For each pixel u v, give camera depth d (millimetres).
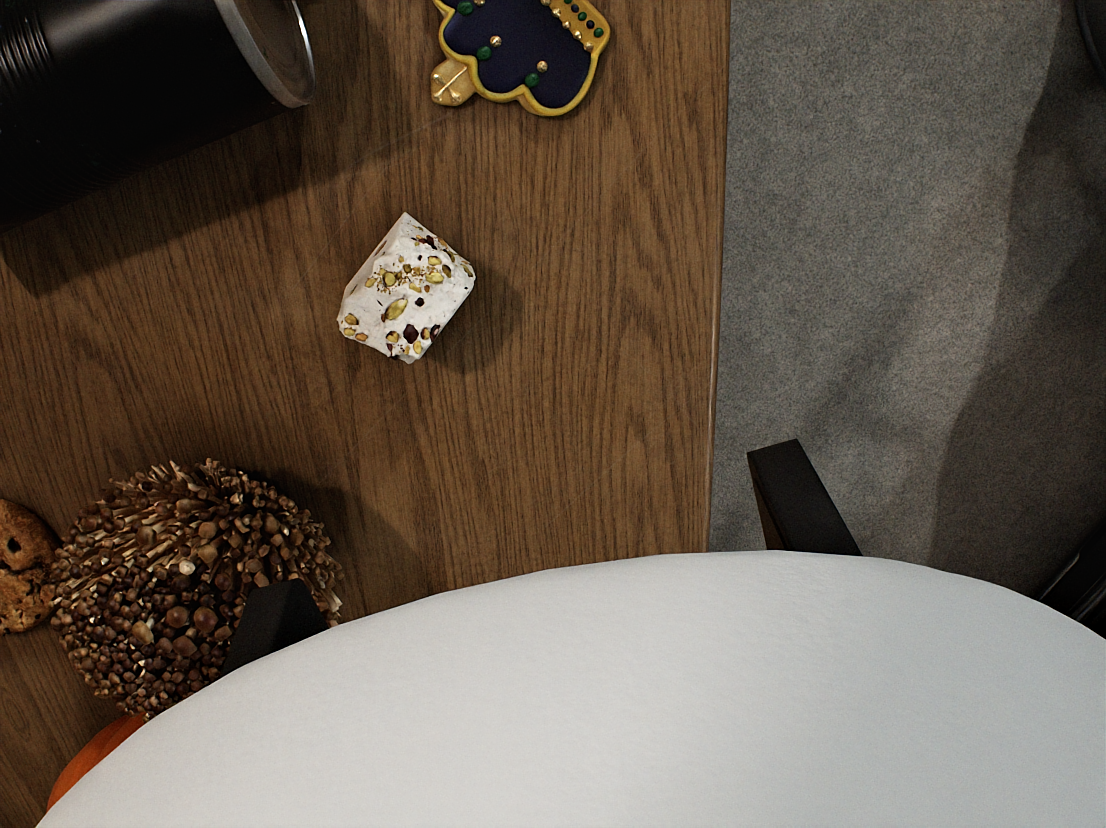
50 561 520
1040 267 1282
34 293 460
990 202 1235
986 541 1504
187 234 451
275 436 505
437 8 409
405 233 429
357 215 452
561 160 445
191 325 473
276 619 72
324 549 488
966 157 1204
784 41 1127
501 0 401
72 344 474
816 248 1255
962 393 1371
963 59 1144
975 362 1348
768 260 1260
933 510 1468
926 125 1182
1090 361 1357
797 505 65
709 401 509
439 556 548
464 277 419
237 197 444
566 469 524
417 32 414
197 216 447
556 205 455
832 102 1164
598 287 476
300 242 456
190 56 323
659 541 551
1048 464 1440
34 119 328
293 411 499
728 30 422
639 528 546
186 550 405
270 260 460
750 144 1185
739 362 1329
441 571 553
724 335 1308
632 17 415
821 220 1237
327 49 415
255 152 435
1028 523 1493
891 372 1349
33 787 628
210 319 472
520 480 526
